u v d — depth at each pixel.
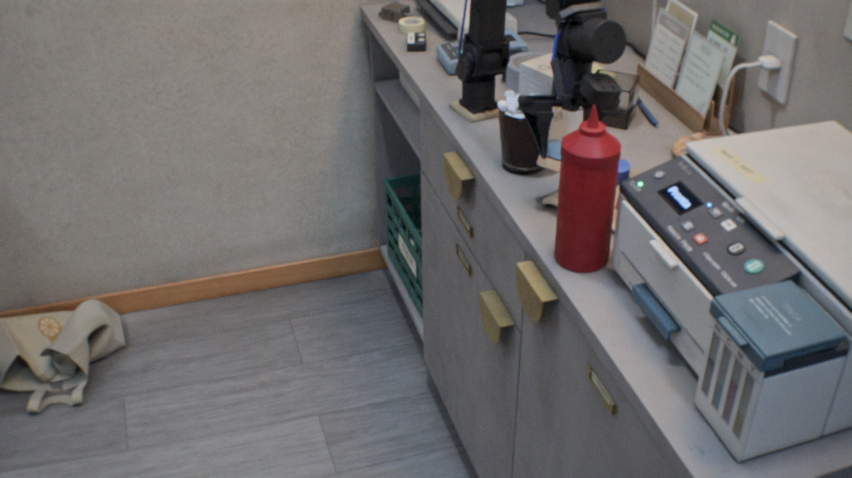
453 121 1.743
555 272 1.343
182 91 2.288
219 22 2.222
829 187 1.154
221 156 2.409
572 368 1.329
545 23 2.155
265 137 2.415
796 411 1.004
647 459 1.130
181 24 2.199
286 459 2.108
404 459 2.103
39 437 2.163
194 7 2.186
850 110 1.383
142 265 2.511
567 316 1.317
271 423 2.205
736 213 1.147
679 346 1.170
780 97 1.541
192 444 2.148
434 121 1.813
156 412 2.238
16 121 2.206
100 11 2.127
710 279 1.078
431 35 2.101
